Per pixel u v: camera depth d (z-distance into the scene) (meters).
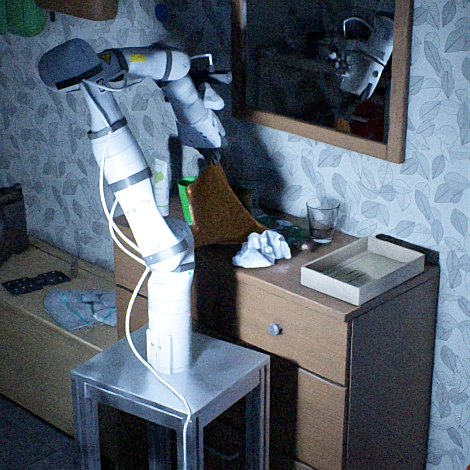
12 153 3.963
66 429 3.540
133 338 2.667
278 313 2.720
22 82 3.805
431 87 2.666
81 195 3.748
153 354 2.516
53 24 3.601
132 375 2.510
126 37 3.374
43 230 3.960
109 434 3.379
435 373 2.898
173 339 2.487
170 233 2.387
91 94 2.316
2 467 3.502
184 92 2.638
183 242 2.408
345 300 2.607
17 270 3.733
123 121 2.356
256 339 2.801
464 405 2.861
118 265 3.113
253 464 2.683
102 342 3.280
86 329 3.352
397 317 2.714
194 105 2.677
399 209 2.833
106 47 3.450
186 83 2.637
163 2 3.221
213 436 3.028
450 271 2.776
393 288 2.673
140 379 2.494
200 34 3.153
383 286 2.639
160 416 2.418
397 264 2.771
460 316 2.792
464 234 2.716
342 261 2.786
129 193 2.369
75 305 3.488
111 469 3.493
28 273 3.712
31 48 3.717
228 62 3.107
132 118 3.457
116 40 3.409
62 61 2.299
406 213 2.821
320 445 2.745
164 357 2.501
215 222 2.874
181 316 2.475
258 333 2.790
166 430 2.837
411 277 2.719
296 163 3.034
